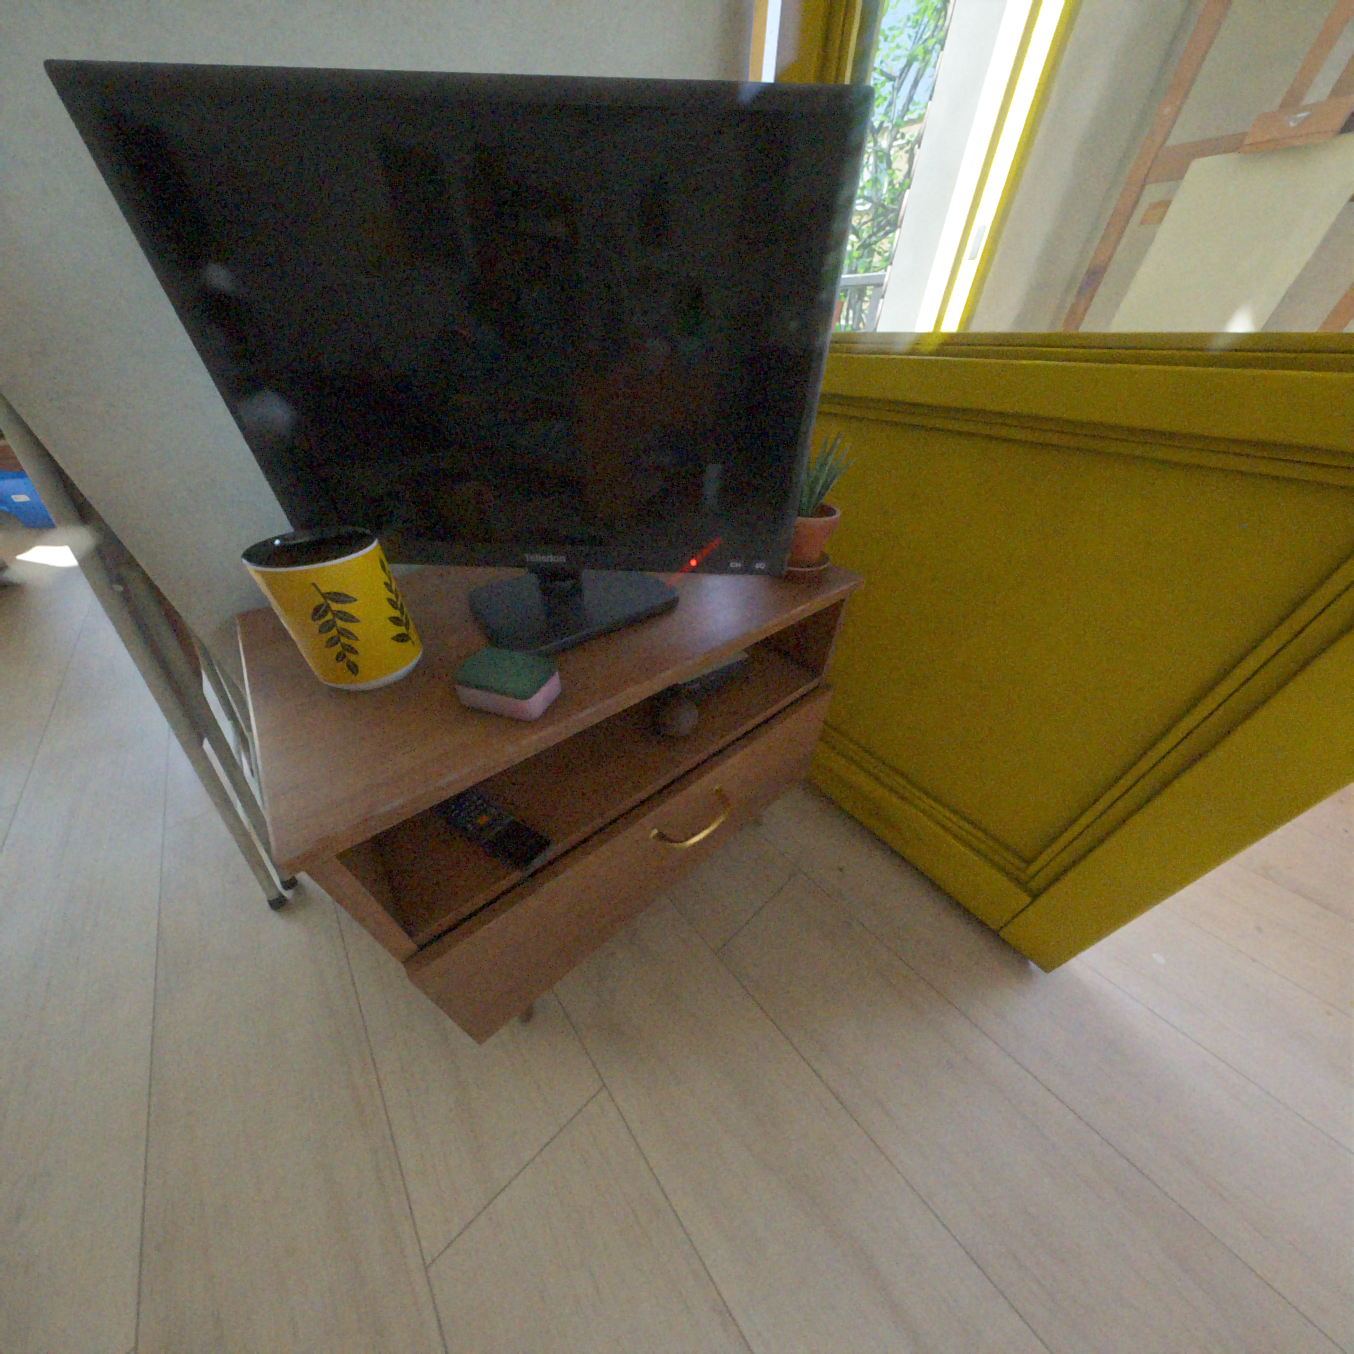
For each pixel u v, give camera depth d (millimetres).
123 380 373
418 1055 648
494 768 332
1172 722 522
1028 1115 613
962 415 562
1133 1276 507
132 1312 473
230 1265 498
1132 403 434
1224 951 789
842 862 908
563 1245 515
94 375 363
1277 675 434
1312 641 410
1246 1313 490
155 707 1228
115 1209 528
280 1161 562
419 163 282
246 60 339
